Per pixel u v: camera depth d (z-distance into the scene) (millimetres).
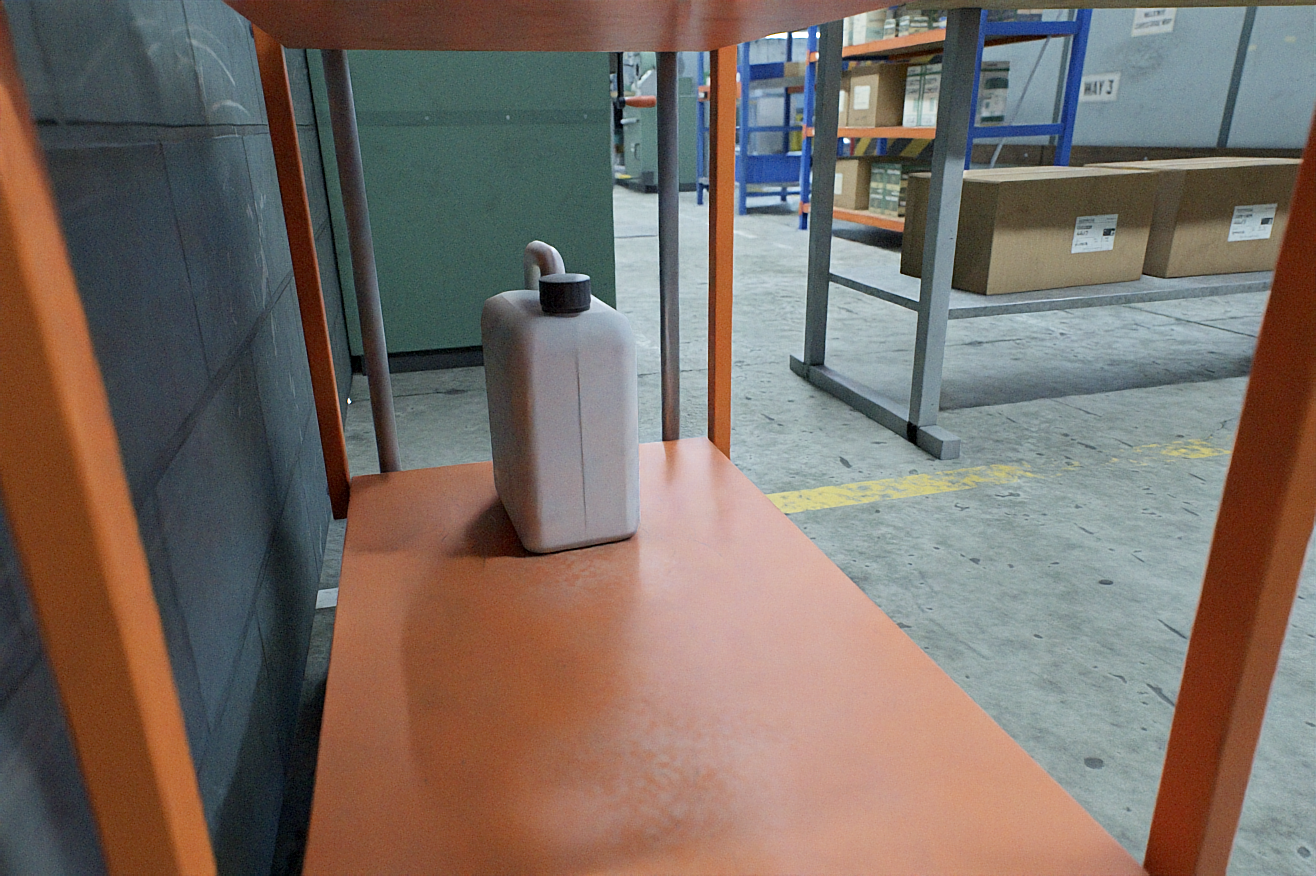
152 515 544
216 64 928
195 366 687
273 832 785
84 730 285
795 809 543
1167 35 5107
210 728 620
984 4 1408
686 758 587
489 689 662
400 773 579
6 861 338
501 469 930
